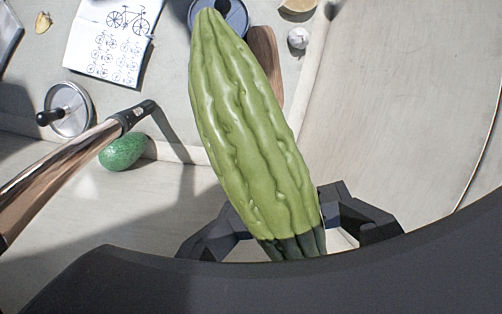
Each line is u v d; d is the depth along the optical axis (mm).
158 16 257
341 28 355
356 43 311
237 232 80
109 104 270
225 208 85
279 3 334
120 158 239
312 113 425
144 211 204
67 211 133
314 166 387
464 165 129
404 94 215
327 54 396
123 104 283
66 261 84
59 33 176
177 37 286
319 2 365
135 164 300
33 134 196
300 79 415
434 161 165
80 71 212
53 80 197
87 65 216
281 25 353
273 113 57
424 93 186
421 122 188
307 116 442
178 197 262
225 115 50
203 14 56
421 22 184
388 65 242
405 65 214
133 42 242
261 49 317
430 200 159
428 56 179
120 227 161
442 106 162
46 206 116
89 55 214
